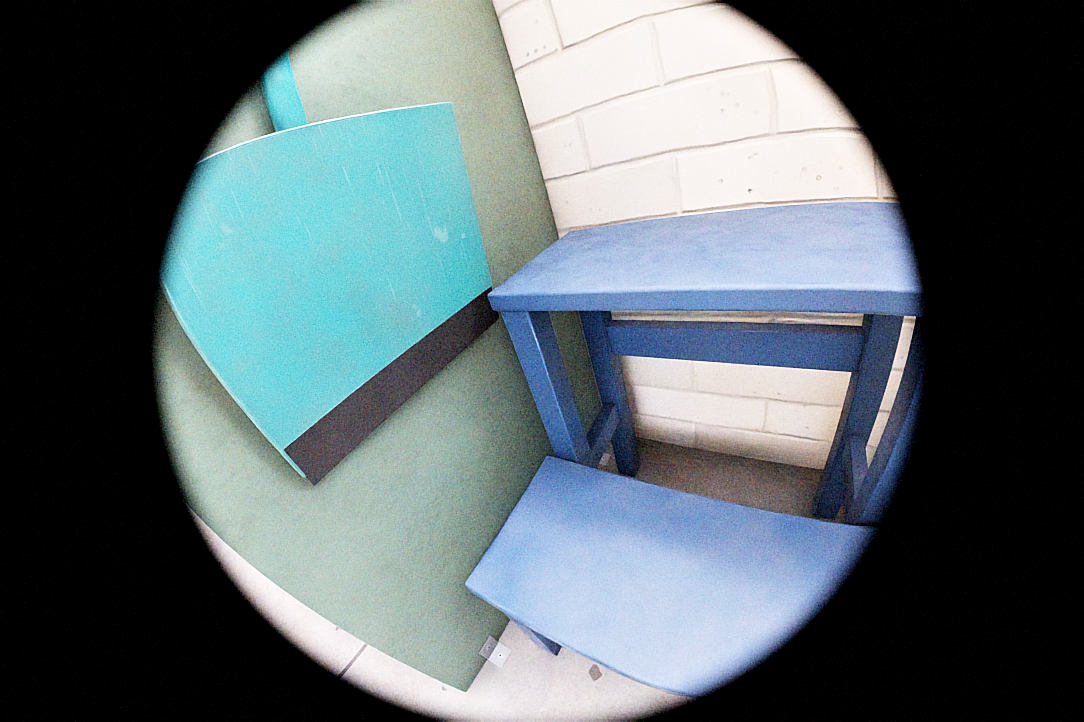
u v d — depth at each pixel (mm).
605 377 517
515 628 459
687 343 421
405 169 246
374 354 257
